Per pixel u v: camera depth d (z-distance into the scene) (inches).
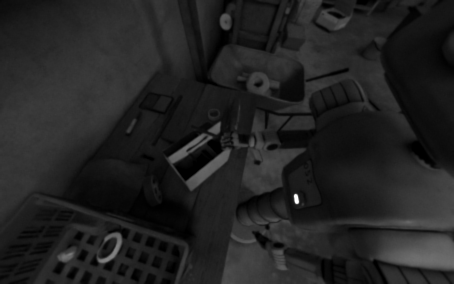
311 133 19.11
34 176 19.35
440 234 6.46
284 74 60.50
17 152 17.21
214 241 19.73
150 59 35.23
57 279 16.81
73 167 24.03
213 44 82.08
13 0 14.22
